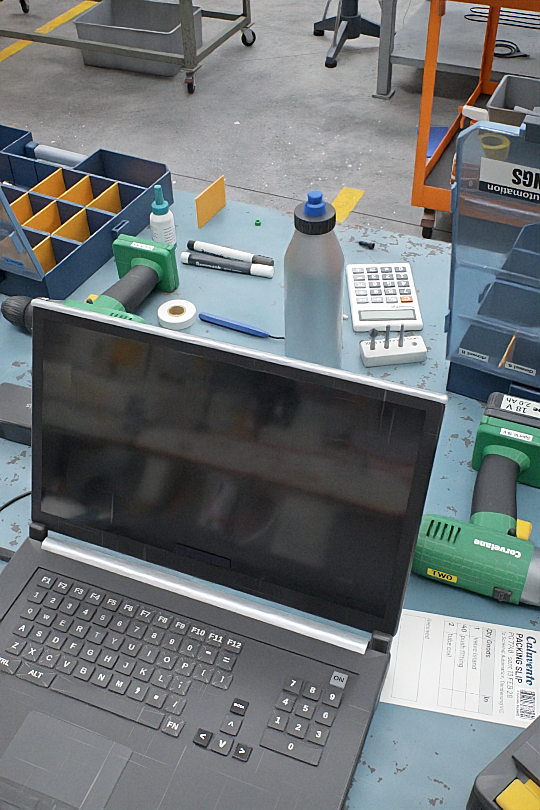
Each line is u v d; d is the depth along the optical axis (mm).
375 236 1377
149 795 724
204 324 1224
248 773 736
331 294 1036
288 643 825
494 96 3050
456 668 830
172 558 876
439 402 721
